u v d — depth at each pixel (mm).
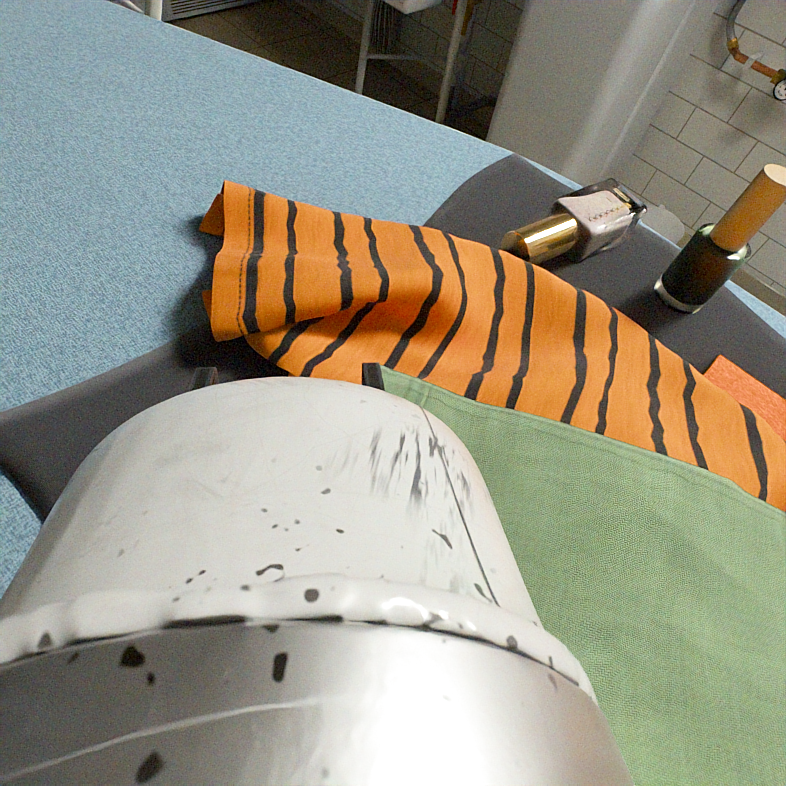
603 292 260
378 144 305
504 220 280
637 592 155
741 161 1474
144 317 213
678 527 163
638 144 1649
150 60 320
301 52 2138
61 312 208
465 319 215
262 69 333
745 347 252
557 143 1329
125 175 259
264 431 70
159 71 315
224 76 322
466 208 281
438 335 214
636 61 1142
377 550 56
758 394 232
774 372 246
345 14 2219
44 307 208
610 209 260
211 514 58
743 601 159
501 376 193
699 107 1477
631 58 1123
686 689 143
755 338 257
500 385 188
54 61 305
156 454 69
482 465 170
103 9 346
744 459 190
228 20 2200
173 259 233
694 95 1471
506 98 1365
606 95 1189
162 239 238
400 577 53
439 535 62
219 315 195
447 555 60
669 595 155
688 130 1528
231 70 327
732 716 138
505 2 1713
